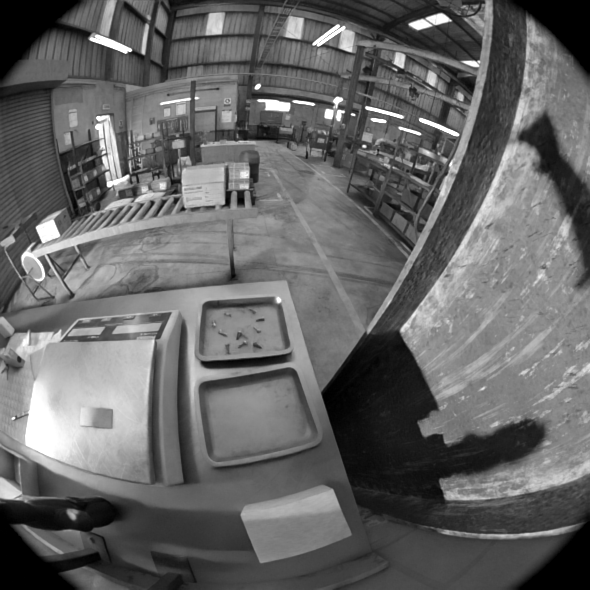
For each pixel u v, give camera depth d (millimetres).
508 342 187
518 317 173
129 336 309
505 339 193
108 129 2786
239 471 255
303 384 359
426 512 215
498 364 201
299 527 163
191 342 408
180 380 346
